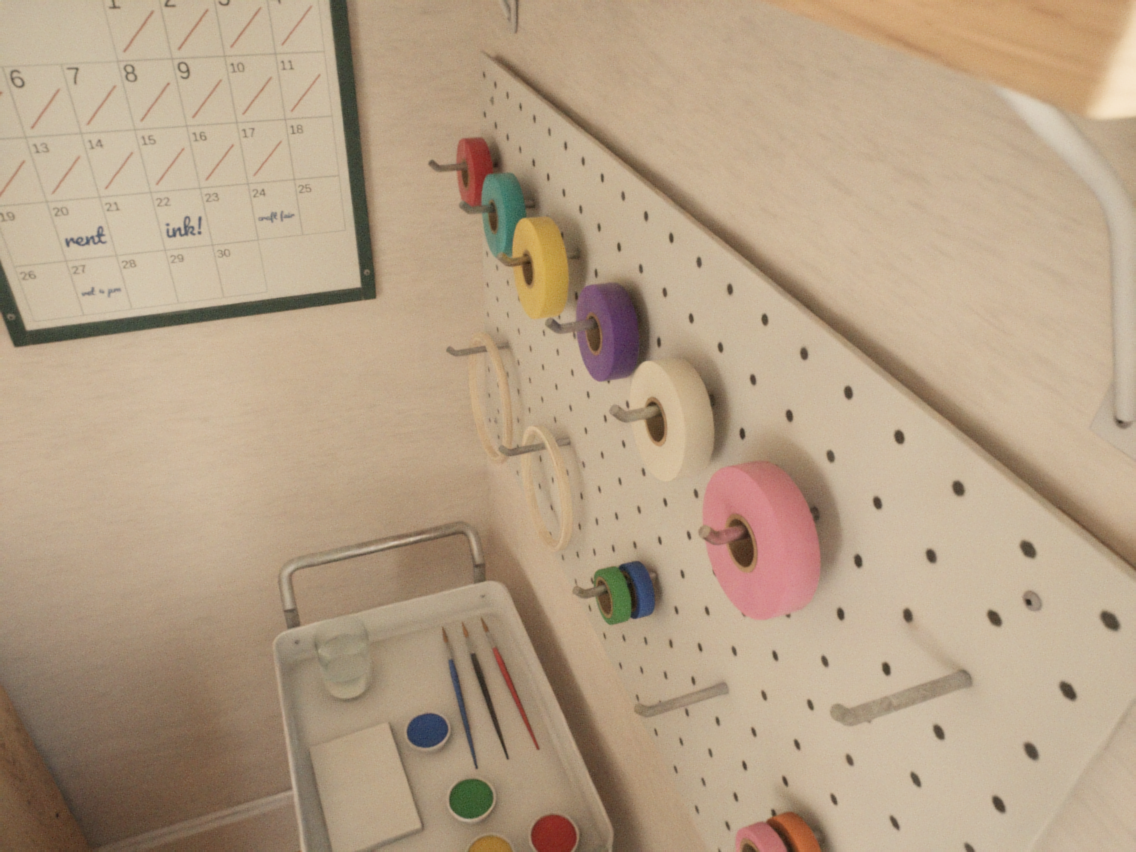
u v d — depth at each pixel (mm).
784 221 511
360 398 1221
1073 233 335
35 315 994
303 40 931
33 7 833
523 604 1318
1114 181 243
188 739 1485
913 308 424
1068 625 345
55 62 864
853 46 430
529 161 852
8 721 1244
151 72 898
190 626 1345
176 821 1595
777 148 504
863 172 440
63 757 1406
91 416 1095
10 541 1154
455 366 1247
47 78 869
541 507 1042
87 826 1518
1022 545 359
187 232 1002
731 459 579
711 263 557
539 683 1124
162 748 1475
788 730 574
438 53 996
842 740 515
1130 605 317
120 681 1358
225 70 921
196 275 1033
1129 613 318
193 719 1462
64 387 1062
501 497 1325
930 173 398
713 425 551
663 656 759
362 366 1193
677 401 547
